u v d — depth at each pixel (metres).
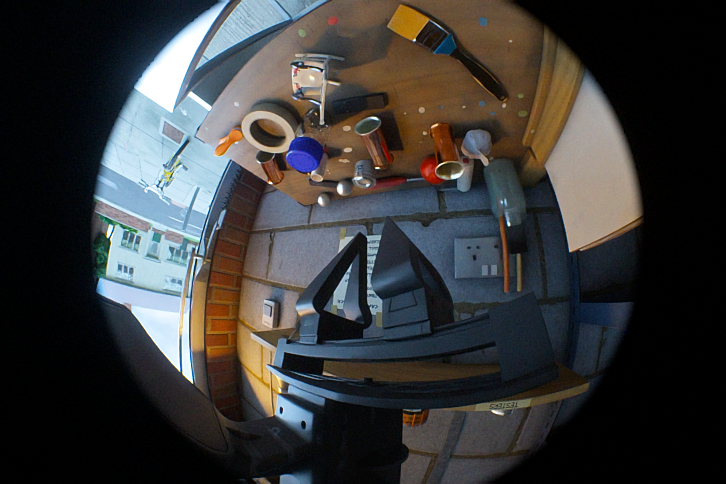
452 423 0.233
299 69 0.138
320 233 0.565
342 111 0.238
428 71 0.162
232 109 0.212
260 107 0.211
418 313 0.055
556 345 0.197
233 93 0.180
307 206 0.635
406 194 0.475
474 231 0.369
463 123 0.235
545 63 0.075
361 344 0.066
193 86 0.163
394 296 0.066
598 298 0.160
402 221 0.456
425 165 0.319
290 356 0.095
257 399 0.473
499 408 0.126
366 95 0.212
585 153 0.093
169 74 0.081
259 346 0.545
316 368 0.104
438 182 0.331
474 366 0.264
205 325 0.508
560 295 0.230
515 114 0.181
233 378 0.534
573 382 0.084
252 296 0.639
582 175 0.109
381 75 0.179
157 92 0.094
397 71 0.170
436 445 0.218
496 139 0.245
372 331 0.400
